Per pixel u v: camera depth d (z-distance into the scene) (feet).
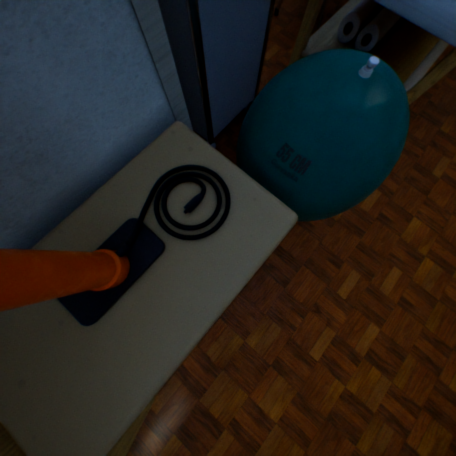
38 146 0.844
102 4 0.698
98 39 0.756
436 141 3.021
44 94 0.742
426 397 2.220
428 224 2.703
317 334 2.344
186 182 1.213
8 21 0.568
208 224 1.131
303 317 2.385
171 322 1.027
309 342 2.322
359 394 2.210
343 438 2.111
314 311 2.404
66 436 0.904
